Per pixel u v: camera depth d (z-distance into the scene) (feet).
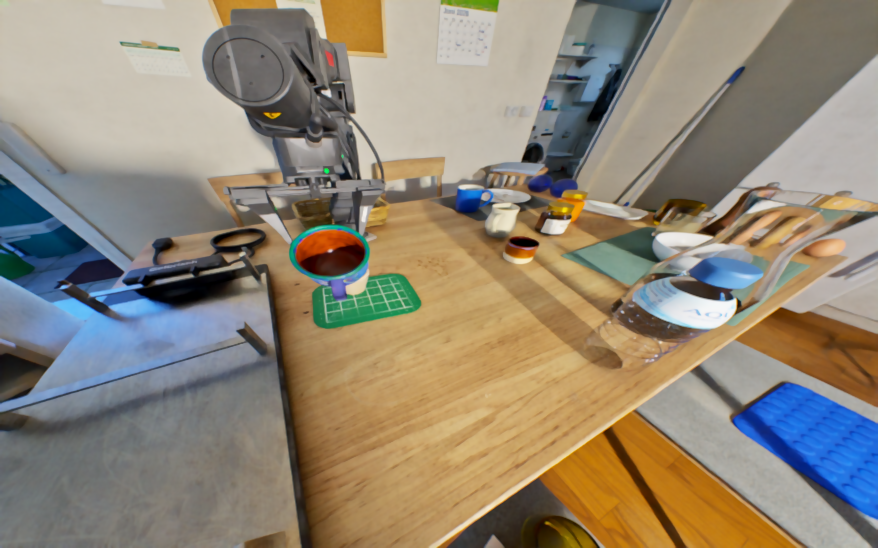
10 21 2.192
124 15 2.400
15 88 2.432
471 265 1.726
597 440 2.549
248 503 0.627
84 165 2.983
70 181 3.028
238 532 0.583
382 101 3.803
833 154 3.202
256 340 0.962
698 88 5.249
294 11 0.682
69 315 3.238
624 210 2.565
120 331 1.152
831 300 3.773
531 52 4.205
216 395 0.875
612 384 0.953
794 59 4.259
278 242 2.111
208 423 0.794
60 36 2.339
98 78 2.591
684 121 5.587
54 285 5.201
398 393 0.940
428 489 0.697
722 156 5.311
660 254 1.578
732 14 4.598
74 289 1.160
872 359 3.296
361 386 0.967
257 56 0.561
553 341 1.138
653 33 5.474
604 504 2.133
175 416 0.815
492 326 1.226
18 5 2.157
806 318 3.958
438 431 0.824
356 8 2.979
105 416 0.820
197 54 2.749
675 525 2.017
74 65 2.478
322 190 0.928
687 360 1.038
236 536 0.577
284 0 2.710
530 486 1.296
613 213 2.498
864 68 2.863
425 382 0.976
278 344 1.085
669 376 0.977
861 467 1.328
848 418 1.537
